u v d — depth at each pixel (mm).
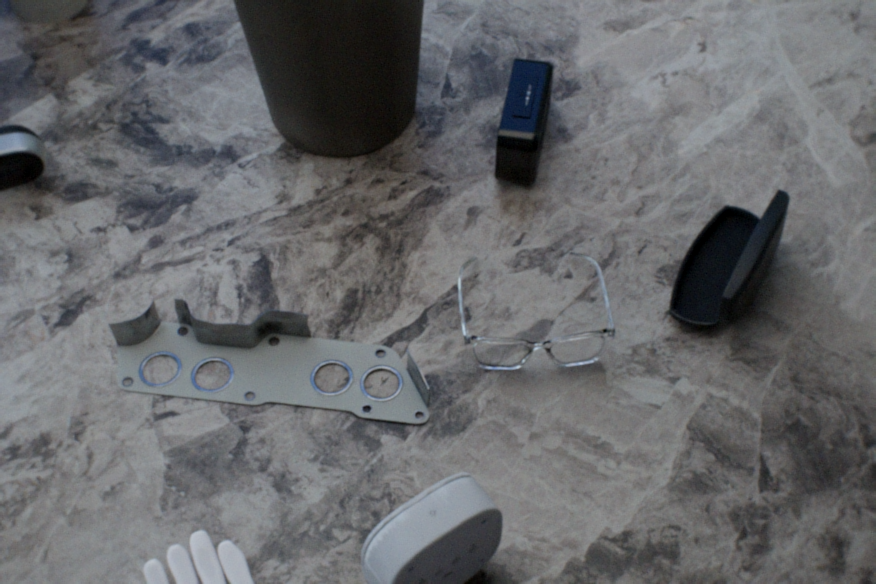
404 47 1371
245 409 1266
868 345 1301
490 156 1459
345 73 1337
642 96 1511
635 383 1278
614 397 1268
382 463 1228
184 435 1249
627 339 1309
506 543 1178
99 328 1325
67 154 1468
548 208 1412
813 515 1192
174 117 1500
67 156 1466
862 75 1524
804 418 1252
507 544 1178
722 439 1239
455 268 1365
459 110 1502
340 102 1374
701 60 1544
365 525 1190
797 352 1297
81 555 1177
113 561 1173
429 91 1521
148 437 1249
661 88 1518
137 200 1426
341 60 1318
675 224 1397
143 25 1592
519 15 1595
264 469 1226
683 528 1185
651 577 1157
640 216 1404
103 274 1366
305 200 1424
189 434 1250
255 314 1333
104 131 1488
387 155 1462
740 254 1362
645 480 1214
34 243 1392
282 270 1367
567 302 1337
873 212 1402
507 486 1212
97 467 1230
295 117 1410
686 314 1314
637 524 1188
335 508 1201
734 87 1517
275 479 1220
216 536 1186
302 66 1322
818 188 1424
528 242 1385
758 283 1299
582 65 1542
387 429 1250
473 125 1487
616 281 1352
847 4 1596
